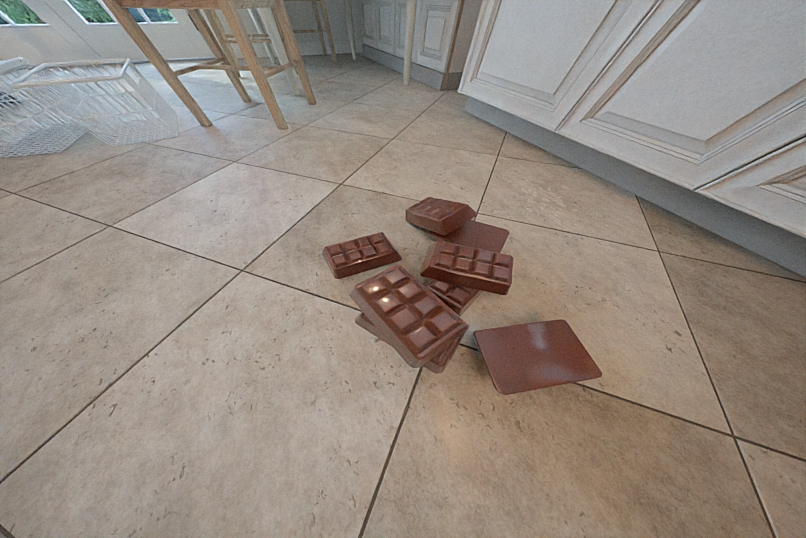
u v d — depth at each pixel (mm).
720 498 250
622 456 272
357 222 548
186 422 291
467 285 368
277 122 881
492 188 650
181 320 381
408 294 265
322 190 636
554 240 513
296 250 487
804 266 443
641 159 545
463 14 1013
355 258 416
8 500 245
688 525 237
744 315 395
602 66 533
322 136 877
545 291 424
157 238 507
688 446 279
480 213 577
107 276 438
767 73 363
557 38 589
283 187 644
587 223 552
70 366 333
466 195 626
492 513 242
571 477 260
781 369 338
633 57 484
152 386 317
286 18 822
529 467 265
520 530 234
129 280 433
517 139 873
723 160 439
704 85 421
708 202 519
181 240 503
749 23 359
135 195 614
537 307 402
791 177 385
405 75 1303
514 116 863
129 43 1647
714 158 446
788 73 349
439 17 1096
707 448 278
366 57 1986
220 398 308
